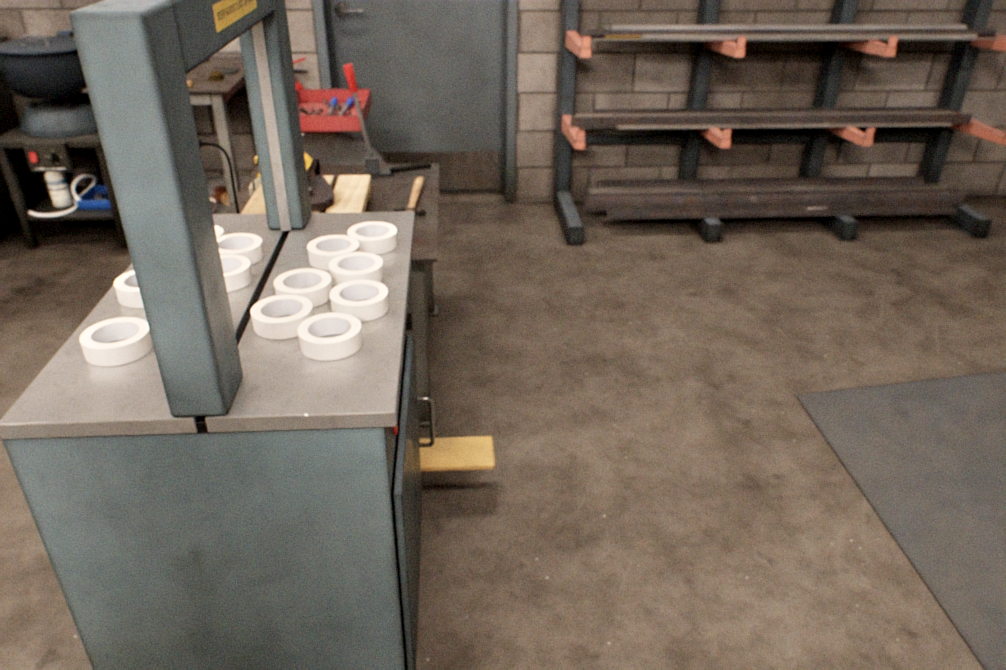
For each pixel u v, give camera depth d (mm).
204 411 1223
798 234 4051
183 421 1230
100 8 948
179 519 1331
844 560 2080
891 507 2249
